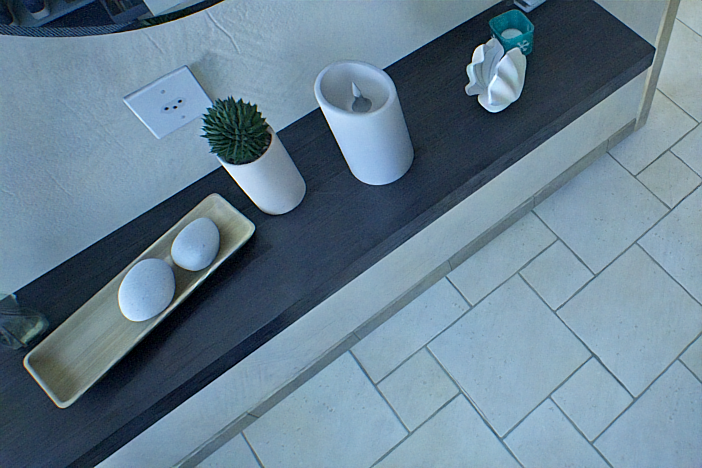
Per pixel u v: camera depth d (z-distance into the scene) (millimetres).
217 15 711
